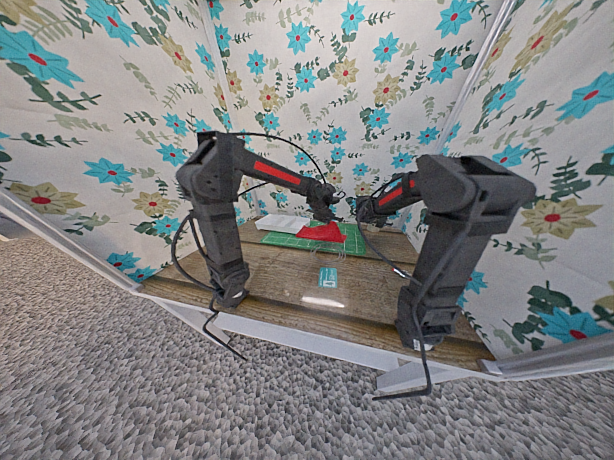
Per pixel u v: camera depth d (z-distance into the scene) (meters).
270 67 0.491
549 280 0.210
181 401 0.572
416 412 0.558
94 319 0.854
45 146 0.249
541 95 0.256
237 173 0.212
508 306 0.252
